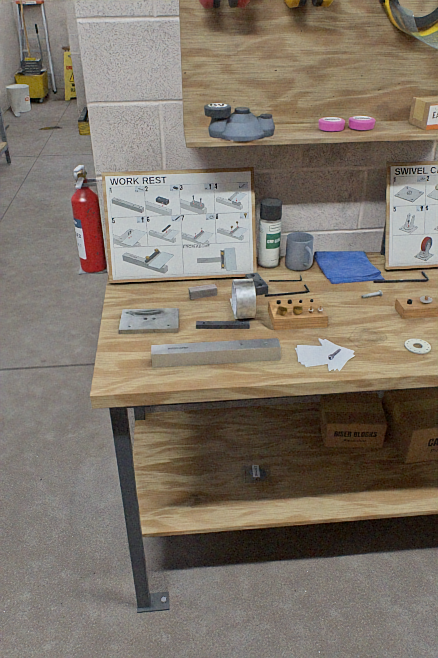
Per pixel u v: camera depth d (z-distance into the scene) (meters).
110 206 1.652
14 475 2.253
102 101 1.555
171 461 1.906
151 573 1.891
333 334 1.461
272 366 1.349
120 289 1.667
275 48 1.511
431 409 1.891
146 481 1.834
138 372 1.333
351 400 1.994
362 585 1.850
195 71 1.523
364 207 1.792
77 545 1.983
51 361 2.890
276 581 1.864
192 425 2.052
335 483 1.822
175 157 1.654
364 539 1.996
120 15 1.448
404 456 1.887
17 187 5.093
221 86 1.550
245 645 1.691
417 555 1.941
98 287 3.536
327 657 1.661
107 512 2.100
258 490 1.800
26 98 7.561
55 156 5.884
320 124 1.541
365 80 1.575
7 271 3.725
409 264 1.757
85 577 1.880
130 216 1.662
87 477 2.242
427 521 2.058
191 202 1.669
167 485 1.819
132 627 1.739
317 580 1.866
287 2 1.400
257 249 1.838
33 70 8.035
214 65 1.520
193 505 1.752
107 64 1.506
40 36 8.572
